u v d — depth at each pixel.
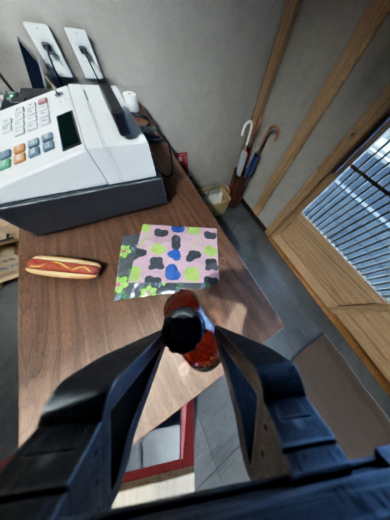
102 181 0.321
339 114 0.770
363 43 0.620
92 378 0.051
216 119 1.023
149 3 0.557
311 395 1.016
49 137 0.279
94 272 0.311
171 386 0.264
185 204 0.474
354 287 1.067
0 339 0.915
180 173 0.542
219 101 0.940
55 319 0.283
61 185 0.291
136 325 0.299
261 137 1.232
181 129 0.971
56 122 0.303
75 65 0.592
